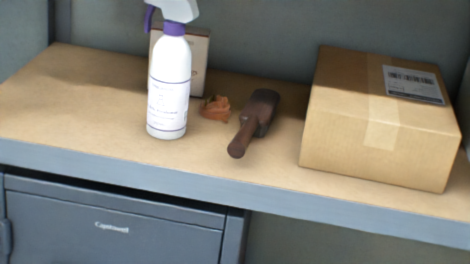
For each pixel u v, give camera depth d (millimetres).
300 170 950
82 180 988
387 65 1114
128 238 999
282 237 1440
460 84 1222
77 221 998
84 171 932
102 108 1050
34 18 1286
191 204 967
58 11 1263
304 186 911
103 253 1019
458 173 1005
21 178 974
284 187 901
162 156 935
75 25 1280
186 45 932
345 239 1419
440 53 1201
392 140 912
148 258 1011
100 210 982
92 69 1188
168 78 930
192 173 907
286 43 1235
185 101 964
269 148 1000
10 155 937
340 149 933
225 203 922
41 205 994
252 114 1018
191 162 930
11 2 1277
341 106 931
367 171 942
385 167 934
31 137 936
